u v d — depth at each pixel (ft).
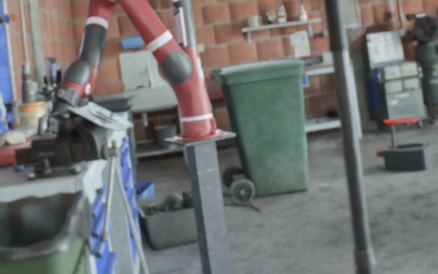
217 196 8.329
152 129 22.794
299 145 15.221
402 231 11.154
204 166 8.302
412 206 12.628
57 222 4.963
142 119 22.781
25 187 5.463
